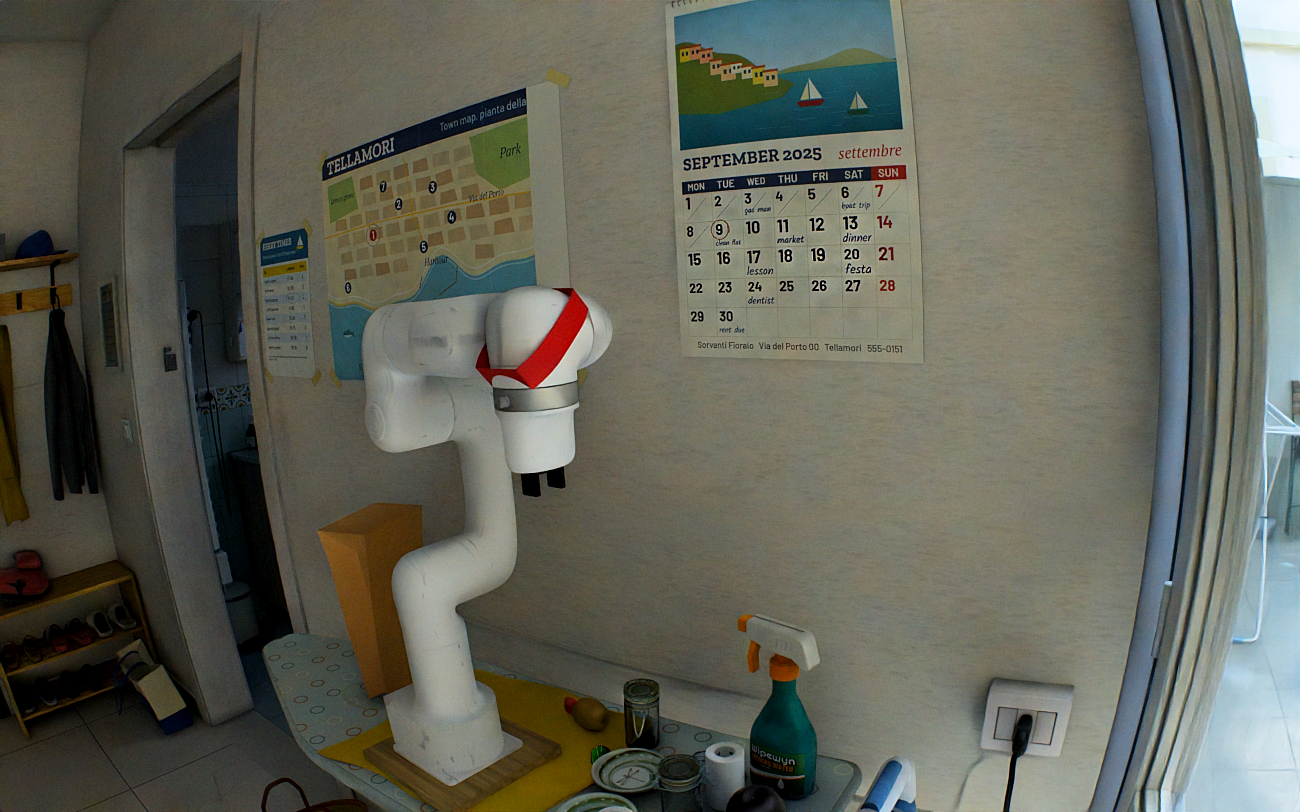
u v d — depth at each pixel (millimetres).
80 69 2239
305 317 1388
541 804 818
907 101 741
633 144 935
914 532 829
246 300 1503
